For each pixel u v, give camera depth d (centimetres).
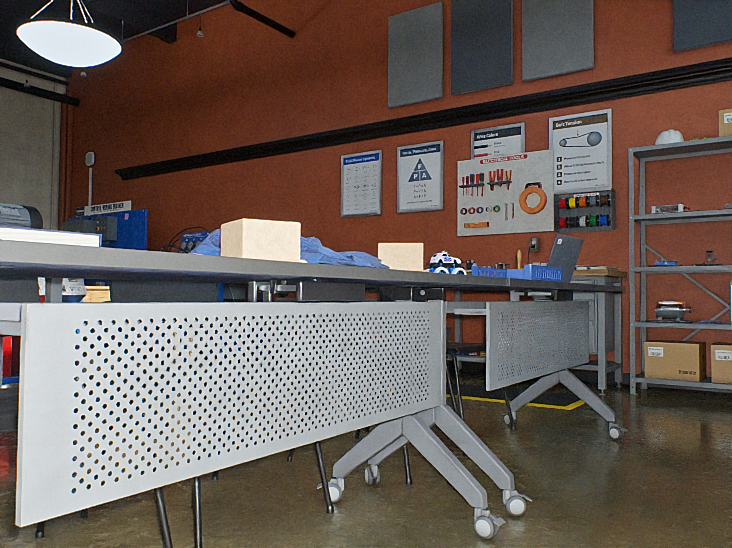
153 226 843.9
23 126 925.3
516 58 559.2
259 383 122.3
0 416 122.9
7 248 70.9
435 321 181.4
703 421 355.1
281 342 127.7
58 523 189.3
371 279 130.9
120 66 899.8
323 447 287.2
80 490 91.8
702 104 473.5
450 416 210.3
